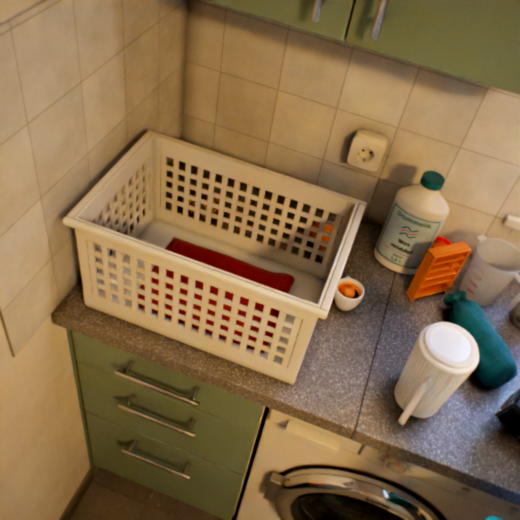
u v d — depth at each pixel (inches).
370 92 50.95
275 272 52.44
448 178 54.05
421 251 53.17
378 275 54.99
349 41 35.39
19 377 45.33
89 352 51.88
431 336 40.89
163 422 52.82
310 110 54.10
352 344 48.73
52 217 41.24
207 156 48.11
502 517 48.71
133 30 43.25
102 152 45.18
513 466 43.04
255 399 44.87
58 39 34.75
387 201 58.04
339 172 57.63
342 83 51.26
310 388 45.08
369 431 43.25
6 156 33.80
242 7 36.19
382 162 55.25
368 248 57.44
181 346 45.98
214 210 56.17
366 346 48.81
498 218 55.13
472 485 42.83
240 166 47.66
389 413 44.59
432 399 42.39
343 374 46.47
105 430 62.15
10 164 34.43
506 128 49.07
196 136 60.55
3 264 37.33
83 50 37.74
